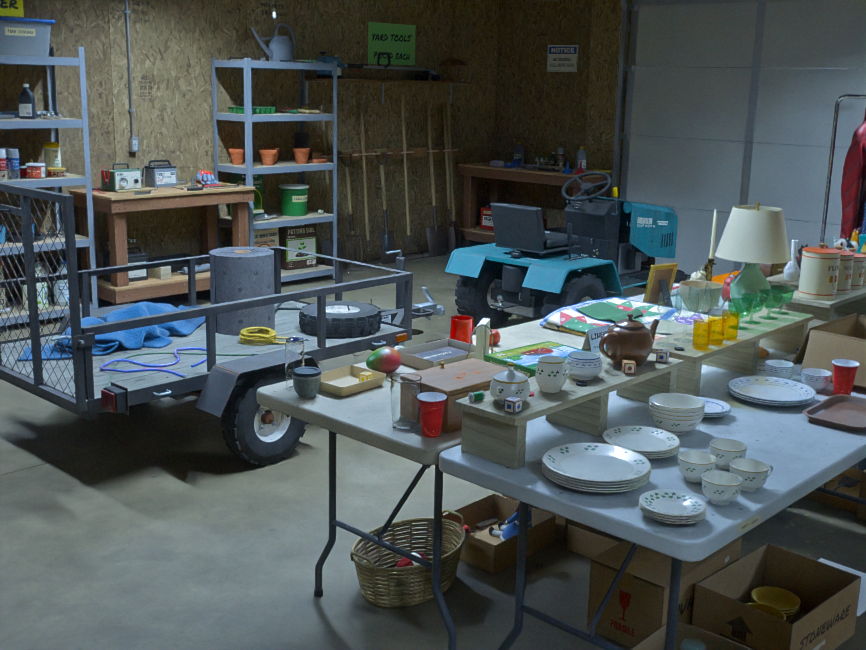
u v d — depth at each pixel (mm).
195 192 7449
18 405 5304
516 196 10639
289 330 5252
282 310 5693
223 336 5102
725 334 3419
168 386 4289
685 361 3175
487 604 3404
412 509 4139
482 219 10390
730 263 9022
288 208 8507
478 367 3027
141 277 7420
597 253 7217
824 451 2750
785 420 2998
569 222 7316
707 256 9165
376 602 3363
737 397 3208
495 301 7189
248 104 7830
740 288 4196
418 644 3154
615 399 3158
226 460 4617
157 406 5340
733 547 3365
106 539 3811
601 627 3225
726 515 2326
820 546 3894
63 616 3268
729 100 8799
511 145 10582
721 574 3252
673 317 4074
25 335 6700
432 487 4367
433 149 9981
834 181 8289
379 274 9060
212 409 4323
